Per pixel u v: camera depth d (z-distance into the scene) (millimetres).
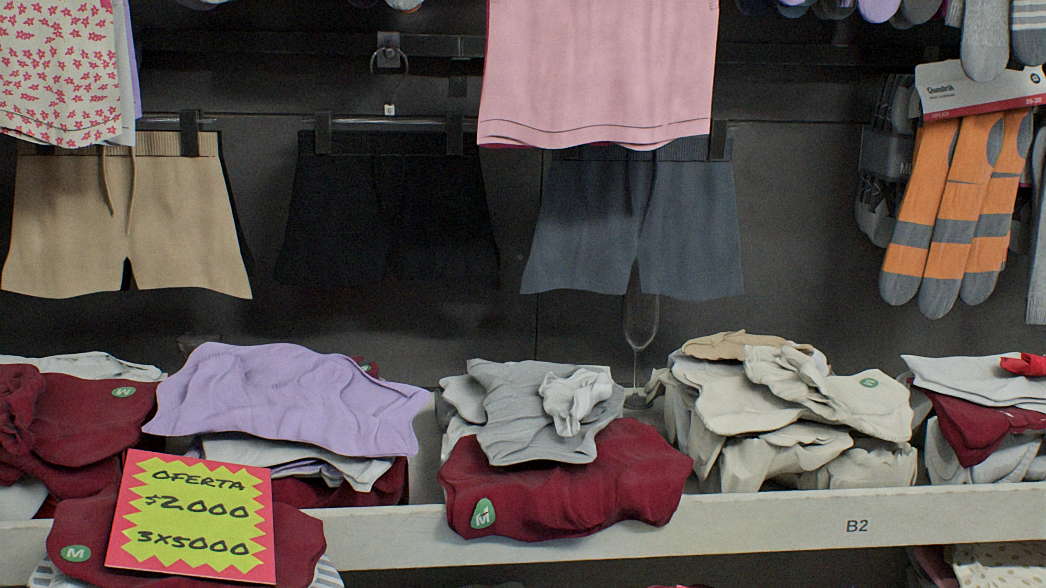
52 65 1201
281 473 1196
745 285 1672
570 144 1309
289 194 1534
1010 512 1263
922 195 1474
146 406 1247
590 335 1660
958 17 1340
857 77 1602
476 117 1543
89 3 1188
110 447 1166
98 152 1351
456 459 1235
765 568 1474
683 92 1309
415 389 1284
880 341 1733
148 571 945
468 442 1267
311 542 1066
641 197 1465
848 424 1268
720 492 1326
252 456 1197
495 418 1288
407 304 1605
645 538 1205
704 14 1284
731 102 1586
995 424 1282
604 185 1453
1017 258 1725
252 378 1284
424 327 1619
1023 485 1266
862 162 1576
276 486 1199
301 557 1036
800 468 1267
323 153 1426
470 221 1477
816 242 1668
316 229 1455
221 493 1077
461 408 1365
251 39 1436
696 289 1510
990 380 1359
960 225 1487
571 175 1444
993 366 1446
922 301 1511
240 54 1471
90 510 995
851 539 1243
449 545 1173
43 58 1197
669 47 1294
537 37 1267
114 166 1357
